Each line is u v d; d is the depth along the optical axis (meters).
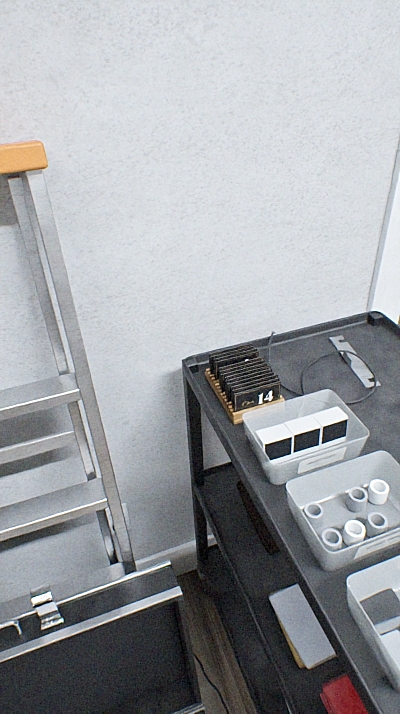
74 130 0.748
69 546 1.308
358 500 0.699
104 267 0.891
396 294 1.165
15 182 0.728
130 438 1.158
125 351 1.012
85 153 0.771
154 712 1.079
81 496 0.937
